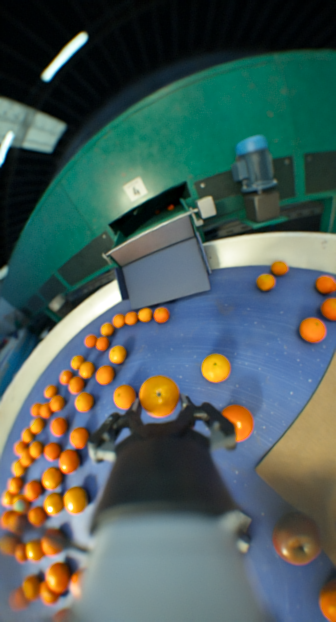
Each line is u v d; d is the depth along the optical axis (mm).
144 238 472
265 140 195
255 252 435
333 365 137
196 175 434
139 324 557
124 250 523
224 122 238
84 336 720
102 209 608
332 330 173
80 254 846
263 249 407
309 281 279
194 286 479
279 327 265
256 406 190
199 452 50
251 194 406
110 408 337
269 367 224
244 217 511
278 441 125
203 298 482
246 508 72
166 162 412
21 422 430
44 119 3150
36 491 148
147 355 423
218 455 161
